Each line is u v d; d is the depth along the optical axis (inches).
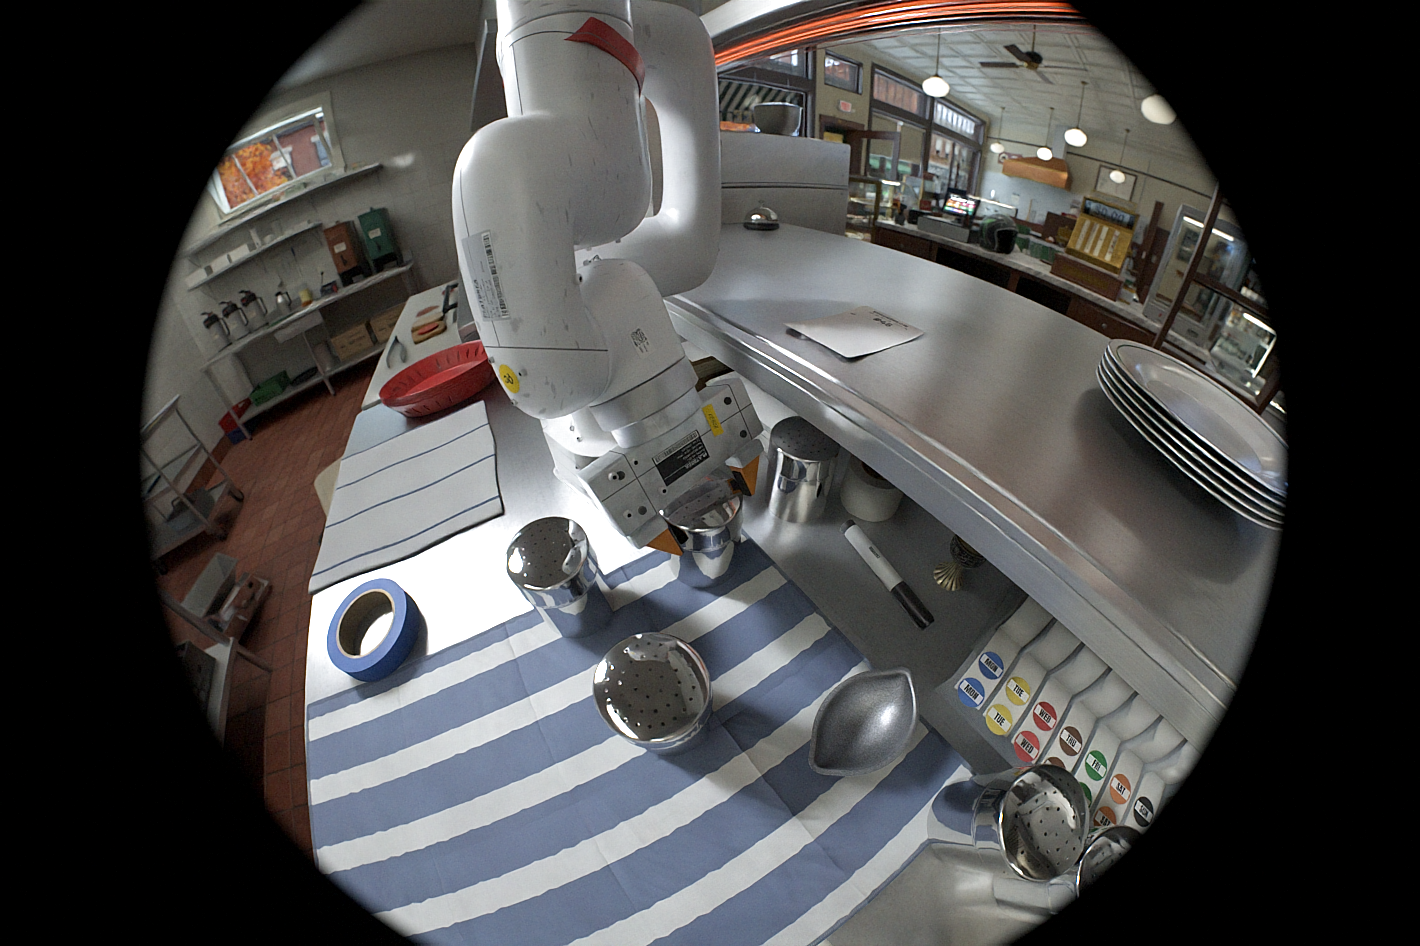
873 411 9.55
